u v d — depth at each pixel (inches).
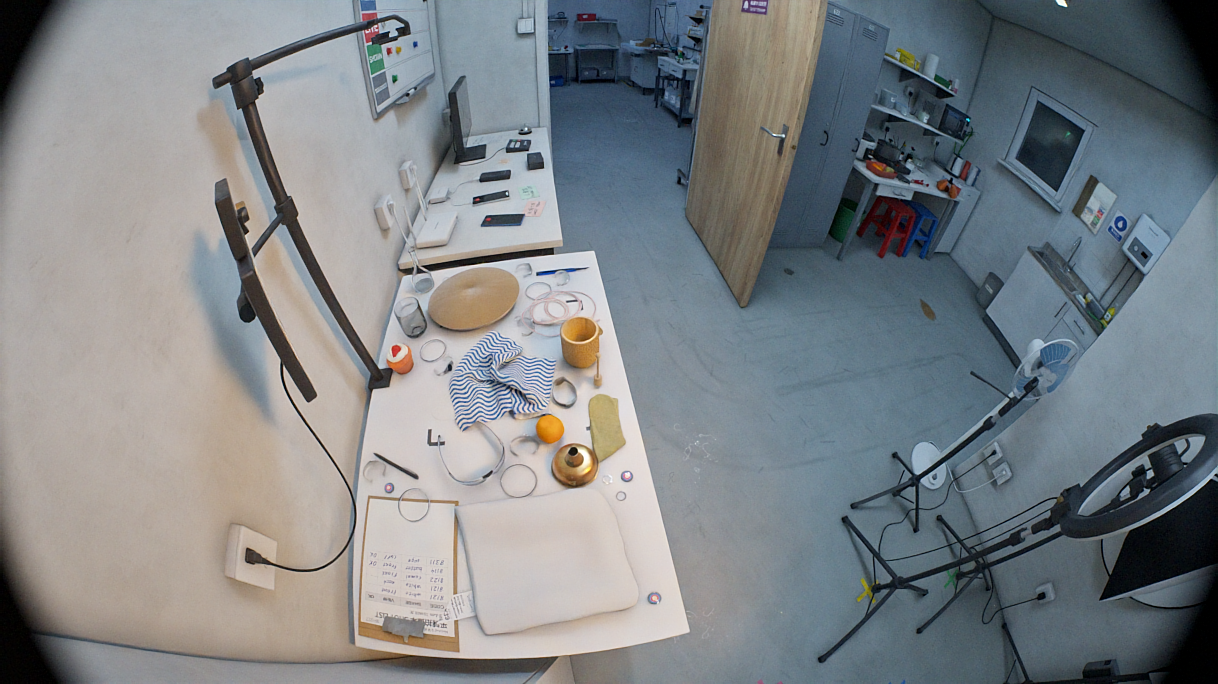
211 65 8.98
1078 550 18.06
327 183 27.37
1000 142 70.90
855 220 88.45
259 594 11.67
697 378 70.38
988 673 22.17
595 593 21.37
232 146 13.48
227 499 12.16
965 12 49.78
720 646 38.86
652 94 225.21
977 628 29.86
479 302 38.72
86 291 4.08
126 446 5.80
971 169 84.28
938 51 64.54
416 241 46.14
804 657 35.87
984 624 29.76
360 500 25.68
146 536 5.43
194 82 8.17
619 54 246.34
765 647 37.99
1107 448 17.44
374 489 26.57
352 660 17.13
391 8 32.85
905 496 51.84
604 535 24.49
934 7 52.34
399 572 22.08
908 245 101.93
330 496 23.67
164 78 5.81
